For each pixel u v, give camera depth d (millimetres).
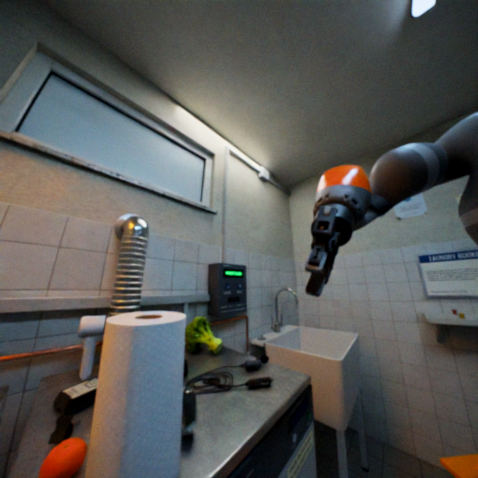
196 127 1197
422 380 1031
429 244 1158
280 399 374
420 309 1122
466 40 743
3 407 358
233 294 998
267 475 276
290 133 1387
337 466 952
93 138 750
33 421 282
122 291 567
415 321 1126
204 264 1016
